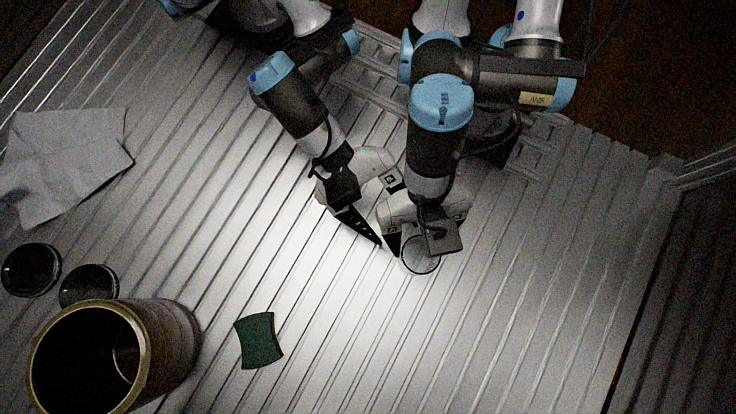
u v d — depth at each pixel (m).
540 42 0.409
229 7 0.795
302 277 0.713
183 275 0.715
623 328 0.688
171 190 0.754
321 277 0.713
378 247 0.737
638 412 0.588
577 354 0.679
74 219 0.742
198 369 0.677
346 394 0.666
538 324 0.691
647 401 0.583
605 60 1.623
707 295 0.576
